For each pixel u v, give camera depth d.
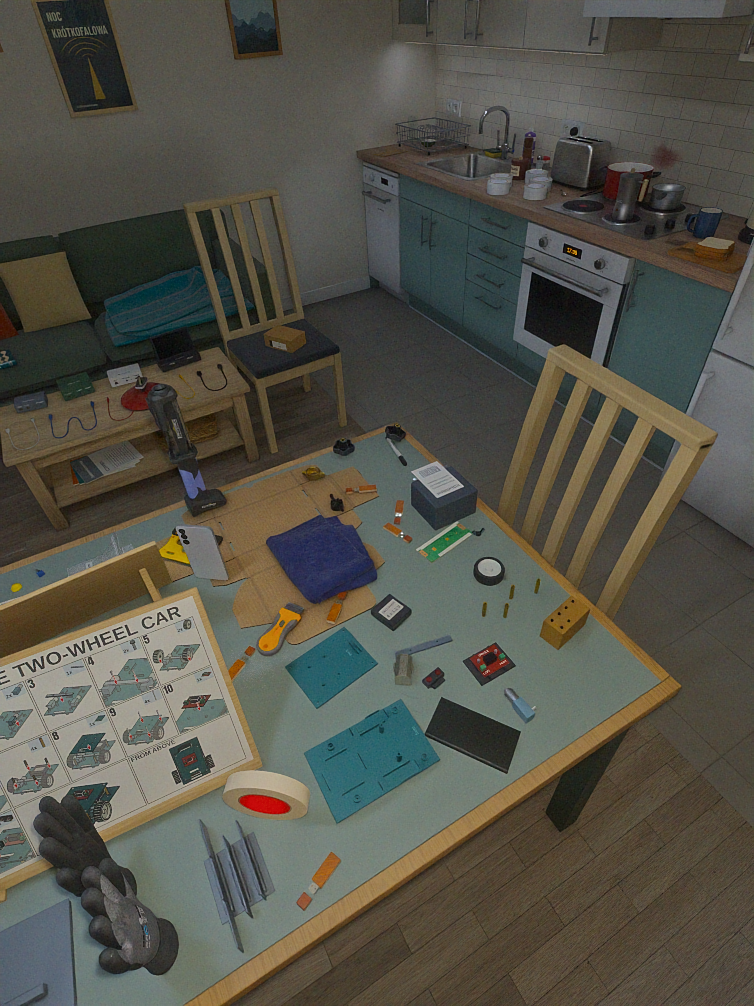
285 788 0.797
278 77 3.209
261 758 0.945
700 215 2.145
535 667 1.047
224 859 0.834
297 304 2.825
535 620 1.123
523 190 2.796
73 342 2.845
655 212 2.416
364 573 1.209
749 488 2.068
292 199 3.636
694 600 2.032
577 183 2.737
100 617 1.177
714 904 1.371
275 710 1.007
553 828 1.509
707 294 2.018
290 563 1.229
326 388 3.230
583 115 2.816
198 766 0.892
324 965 1.318
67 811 0.738
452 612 1.147
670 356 2.241
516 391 3.117
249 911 0.766
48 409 2.401
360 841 0.846
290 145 3.446
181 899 0.802
